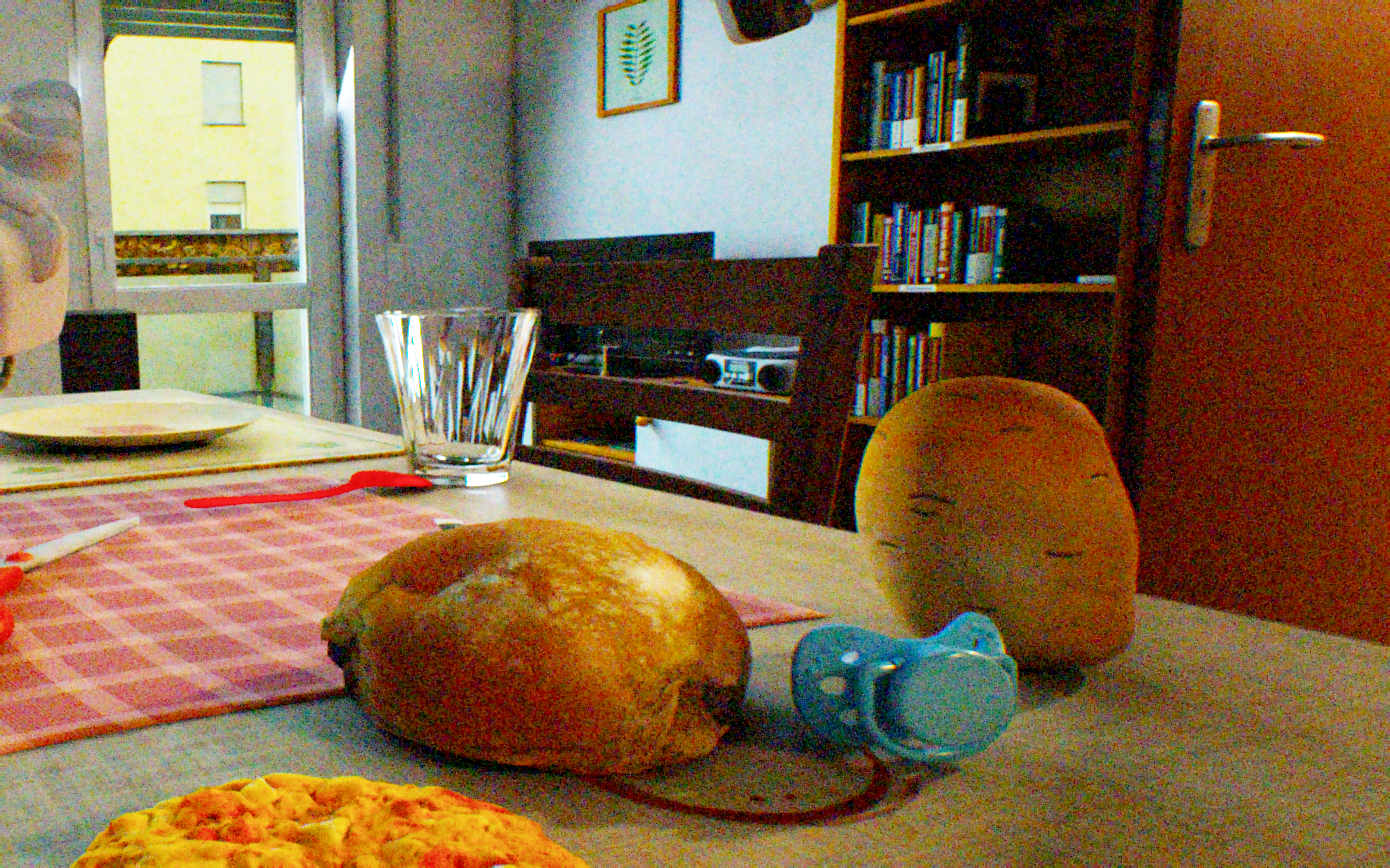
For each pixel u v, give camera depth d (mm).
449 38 3759
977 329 2357
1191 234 1415
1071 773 262
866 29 2431
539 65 3744
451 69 3777
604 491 605
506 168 3898
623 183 3455
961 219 2265
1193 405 1471
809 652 273
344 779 226
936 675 259
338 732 297
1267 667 325
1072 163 2297
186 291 3648
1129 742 278
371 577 313
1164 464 1466
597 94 3494
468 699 265
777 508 831
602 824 244
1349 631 1663
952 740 262
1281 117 1456
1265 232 1475
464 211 3863
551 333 3489
